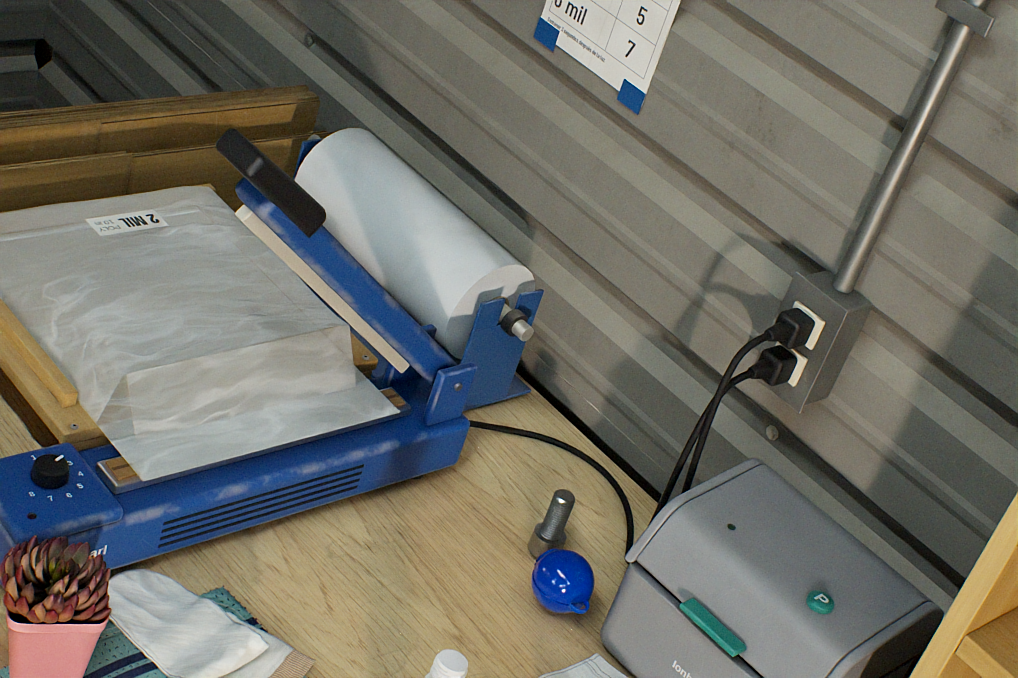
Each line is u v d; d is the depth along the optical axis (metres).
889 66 1.344
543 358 1.709
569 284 1.678
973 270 1.320
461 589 1.413
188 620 1.274
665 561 1.334
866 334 1.430
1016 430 1.339
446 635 1.361
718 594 1.306
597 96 1.588
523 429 1.621
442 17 1.752
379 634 1.340
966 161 1.312
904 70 1.334
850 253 1.377
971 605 1.112
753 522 1.346
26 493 1.248
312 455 1.402
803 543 1.338
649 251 1.571
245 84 2.018
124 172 1.649
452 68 1.736
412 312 1.601
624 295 1.632
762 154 1.452
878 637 1.271
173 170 1.690
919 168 1.362
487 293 1.565
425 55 1.764
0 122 1.588
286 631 1.313
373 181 1.640
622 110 1.568
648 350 1.615
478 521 1.494
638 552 1.348
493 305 1.547
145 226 1.504
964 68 1.295
